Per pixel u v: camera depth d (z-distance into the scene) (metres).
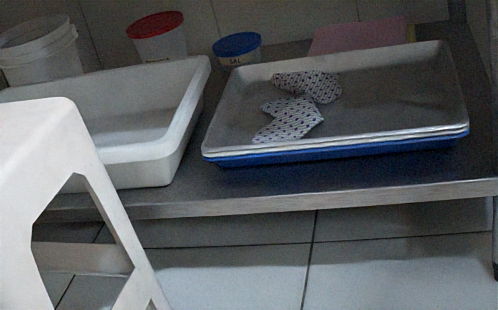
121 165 1.034
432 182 0.803
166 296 1.103
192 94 1.084
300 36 1.420
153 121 1.254
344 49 1.198
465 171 0.794
